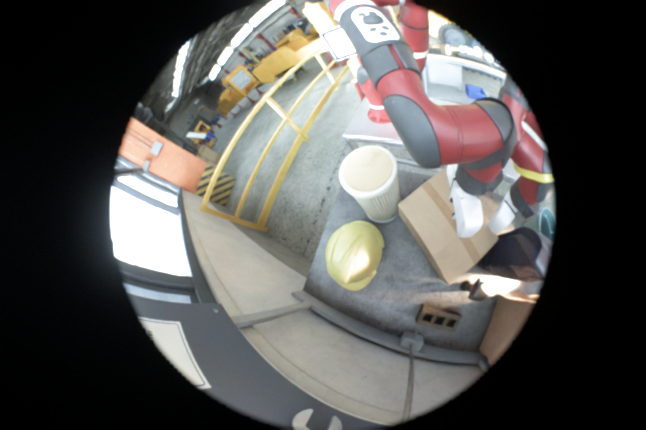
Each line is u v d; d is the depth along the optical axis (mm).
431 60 869
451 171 304
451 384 125
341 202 718
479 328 260
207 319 186
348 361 303
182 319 134
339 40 338
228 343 162
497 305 246
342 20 106
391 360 319
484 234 290
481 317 277
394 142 669
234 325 222
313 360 278
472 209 222
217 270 531
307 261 1570
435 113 118
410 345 326
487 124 93
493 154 108
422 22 104
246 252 990
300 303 507
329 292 605
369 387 192
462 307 342
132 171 654
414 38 183
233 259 750
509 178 341
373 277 548
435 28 919
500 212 223
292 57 3120
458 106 112
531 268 92
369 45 112
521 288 198
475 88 987
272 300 541
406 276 493
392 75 121
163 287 211
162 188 1225
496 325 192
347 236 479
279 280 788
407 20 123
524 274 124
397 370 262
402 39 95
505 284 263
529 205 130
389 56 107
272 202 2122
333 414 74
